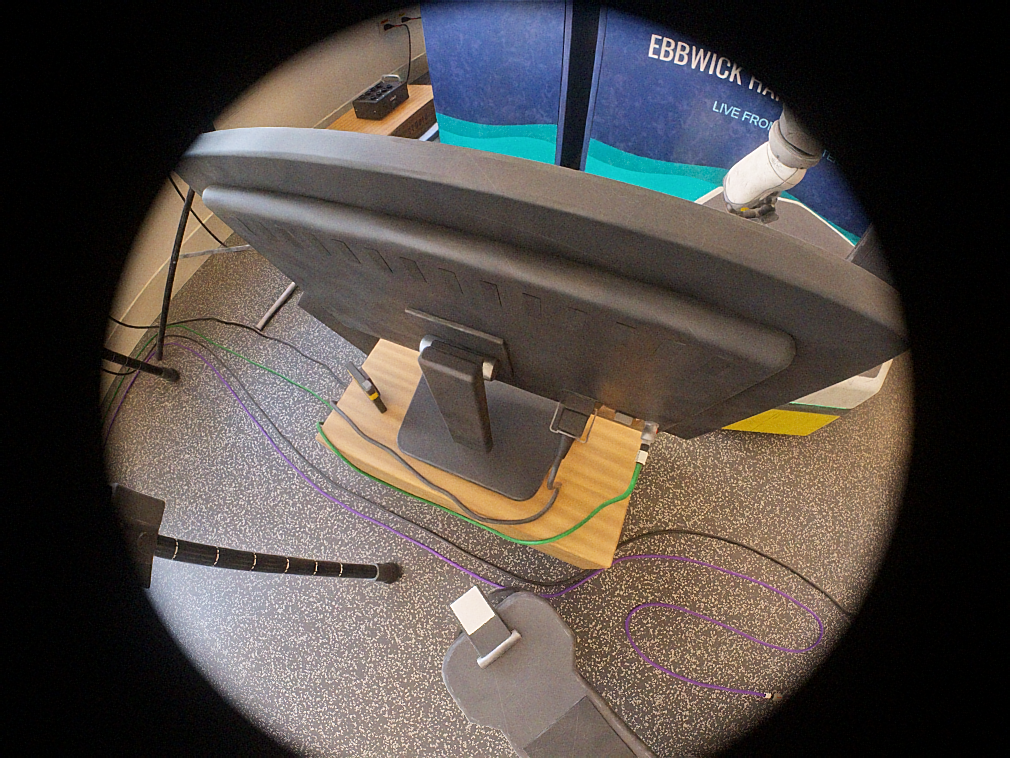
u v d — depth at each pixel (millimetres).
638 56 718
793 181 345
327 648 598
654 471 736
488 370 342
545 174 174
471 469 525
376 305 358
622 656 590
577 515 508
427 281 257
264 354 880
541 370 352
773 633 590
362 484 733
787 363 180
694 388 252
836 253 670
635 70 751
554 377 357
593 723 380
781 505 696
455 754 524
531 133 999
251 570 401
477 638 418
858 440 752
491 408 568
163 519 694
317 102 1197
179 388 842
